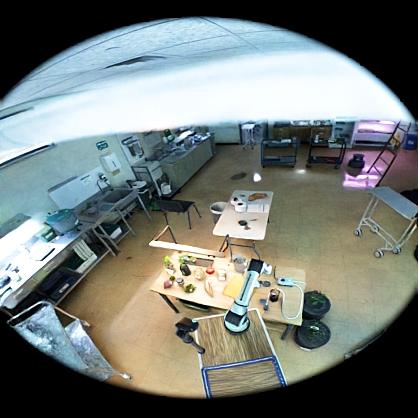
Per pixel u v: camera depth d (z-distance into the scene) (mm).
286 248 3002
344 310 2042
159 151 5130
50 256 2358
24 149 2441
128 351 1998
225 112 184
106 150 3662
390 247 2647
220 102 169
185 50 1402
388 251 2597
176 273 2008
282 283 1674
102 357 1753
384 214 3261
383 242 2753
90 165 3398
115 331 2228
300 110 164
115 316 2409
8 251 2345
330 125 5788
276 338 1930
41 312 1804
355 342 1691
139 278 2911
